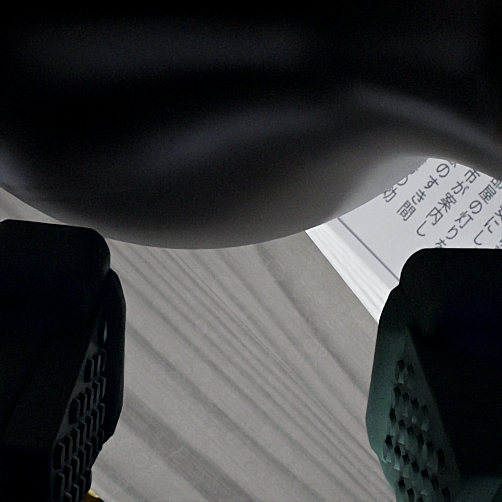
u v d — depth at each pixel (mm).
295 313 515
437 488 162
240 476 525
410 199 487
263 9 249
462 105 211
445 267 176
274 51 251
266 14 249
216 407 513
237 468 524
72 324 172
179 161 291
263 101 261
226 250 496
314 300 516
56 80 291
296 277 511
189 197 305
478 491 154
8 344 169
